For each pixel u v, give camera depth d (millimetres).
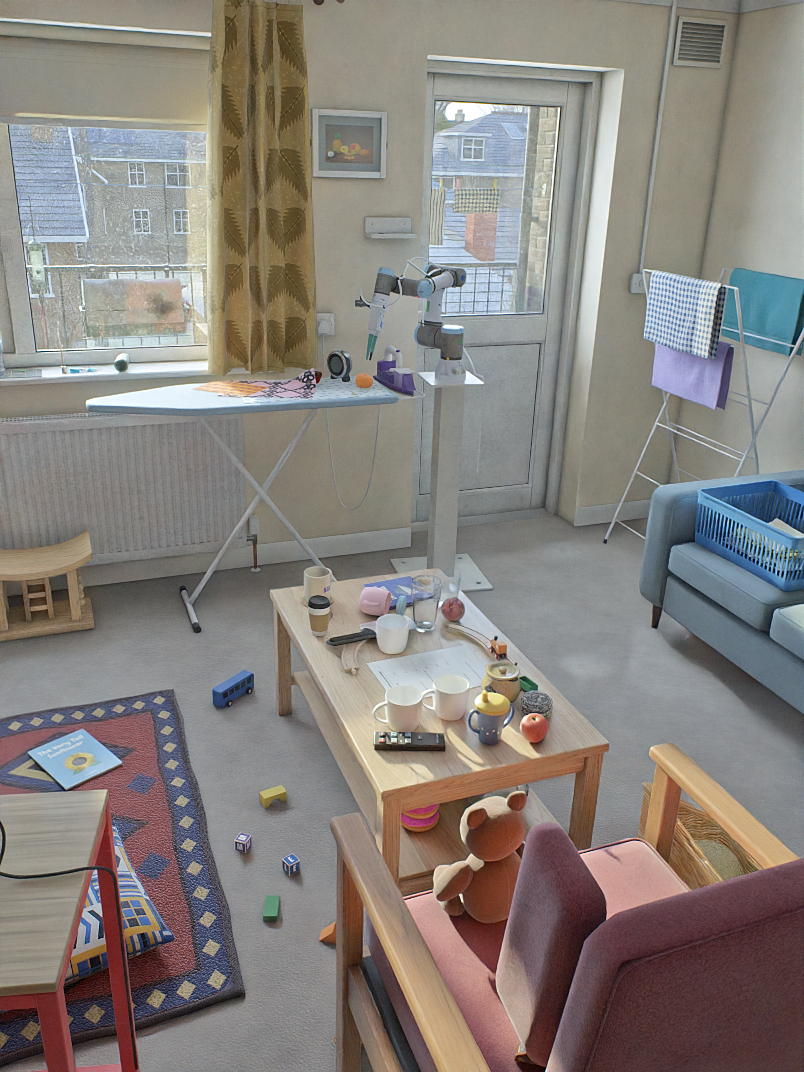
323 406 3359
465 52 3618
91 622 3508
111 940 1570
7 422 3428
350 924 1658
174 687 3158
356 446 4079
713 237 4275
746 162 4028
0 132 3282
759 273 3917
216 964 2079
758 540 3065
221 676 3233
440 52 3584
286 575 4019
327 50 3437
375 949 1646
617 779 2763
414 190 3748
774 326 3853
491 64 3840
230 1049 1896
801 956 960
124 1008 1633
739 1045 1002
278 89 3302
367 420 4052
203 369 3675
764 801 2688
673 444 4386
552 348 4519
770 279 3852
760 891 929
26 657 3313
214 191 3381
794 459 3956
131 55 3269
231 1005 1993
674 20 3858
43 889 1280
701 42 3956
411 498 4549
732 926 896
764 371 4064
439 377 3683
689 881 2052
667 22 3867
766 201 3943
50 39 3168
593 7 3733
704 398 3815
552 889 961
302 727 2962
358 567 4119
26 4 3056
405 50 3535
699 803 1723
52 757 2752
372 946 1663
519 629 3623
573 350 4491
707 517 3371
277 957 2115
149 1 3177
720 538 3406
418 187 3749
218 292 3513
